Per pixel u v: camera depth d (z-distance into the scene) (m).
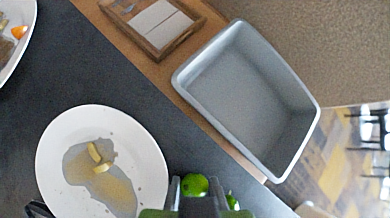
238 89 0.583
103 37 0.225
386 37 0.191
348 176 1.239
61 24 0.212
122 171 0.201
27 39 0.172
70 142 0.189
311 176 1.117
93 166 0.193
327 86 0.453
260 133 0.579
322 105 0.539
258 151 0.568
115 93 0.220
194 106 0.405
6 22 0.175
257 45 0.508
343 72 0.360
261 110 0.591
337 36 0.304
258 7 0.444
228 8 0.548
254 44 0.514
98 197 0.187
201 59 0.474
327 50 0.361
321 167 1.152
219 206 0.140
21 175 0.167
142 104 0.225
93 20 0.516
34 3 0.179
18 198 0.158
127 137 0.201
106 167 0.185
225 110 0.563
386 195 1.504
